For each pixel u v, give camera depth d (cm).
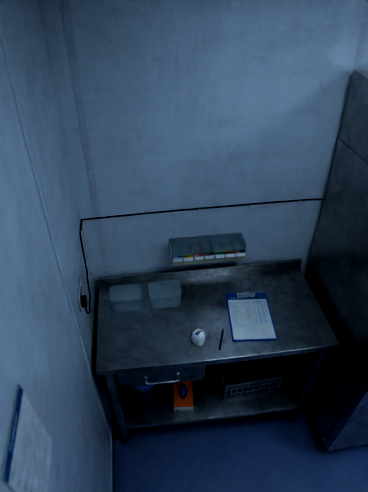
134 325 199.2
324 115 169.9
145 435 241.3
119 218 198.2
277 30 144.8
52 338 117.0
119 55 147.3
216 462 225.4
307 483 211.2
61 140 159.5
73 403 136.2
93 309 212.9
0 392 71.9
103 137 169.4
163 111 163.9
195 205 196.9
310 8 139.6
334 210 185.8
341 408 192.1
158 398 237.8
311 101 165.2
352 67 155.8
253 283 218.6
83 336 172.4
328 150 181.8
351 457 220.4
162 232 206.3
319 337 186.7
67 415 124.8
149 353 185.2
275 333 190.0
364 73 148.4
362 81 147.4
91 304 207.1
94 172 180.2
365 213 158.4
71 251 162.9
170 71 153.1
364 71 151.0
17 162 96.5
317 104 166.3
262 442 233.1
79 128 165.6
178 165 181.5
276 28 144.3
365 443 211.4
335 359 196.9
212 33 144.4
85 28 139.5
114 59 148.1
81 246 191.1
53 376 113.1
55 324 122.7
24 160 103.0
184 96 160.3
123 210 195.3
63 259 144.9
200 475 219.8
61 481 106.5
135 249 212.3
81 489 131.0
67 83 152.6
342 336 187.8
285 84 159.6
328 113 169.3
